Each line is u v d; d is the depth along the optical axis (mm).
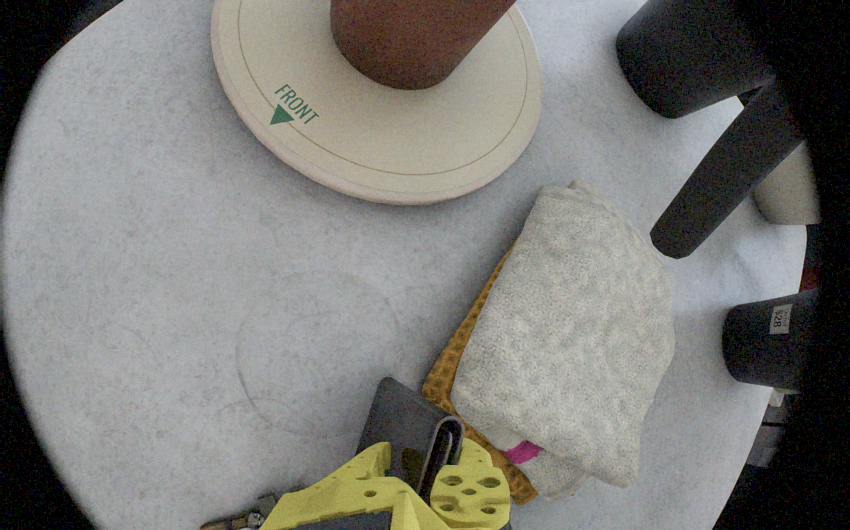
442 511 81
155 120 221
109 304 197
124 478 183
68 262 193
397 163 238
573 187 274
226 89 214
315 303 234
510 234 288
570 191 265
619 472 208
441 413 146
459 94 262
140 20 226
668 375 318
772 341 294
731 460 334
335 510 64
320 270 239
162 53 228
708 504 315
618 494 281
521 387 204
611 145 340
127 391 193
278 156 223
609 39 371
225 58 214
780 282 412
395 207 262
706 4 254
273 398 217
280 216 236
